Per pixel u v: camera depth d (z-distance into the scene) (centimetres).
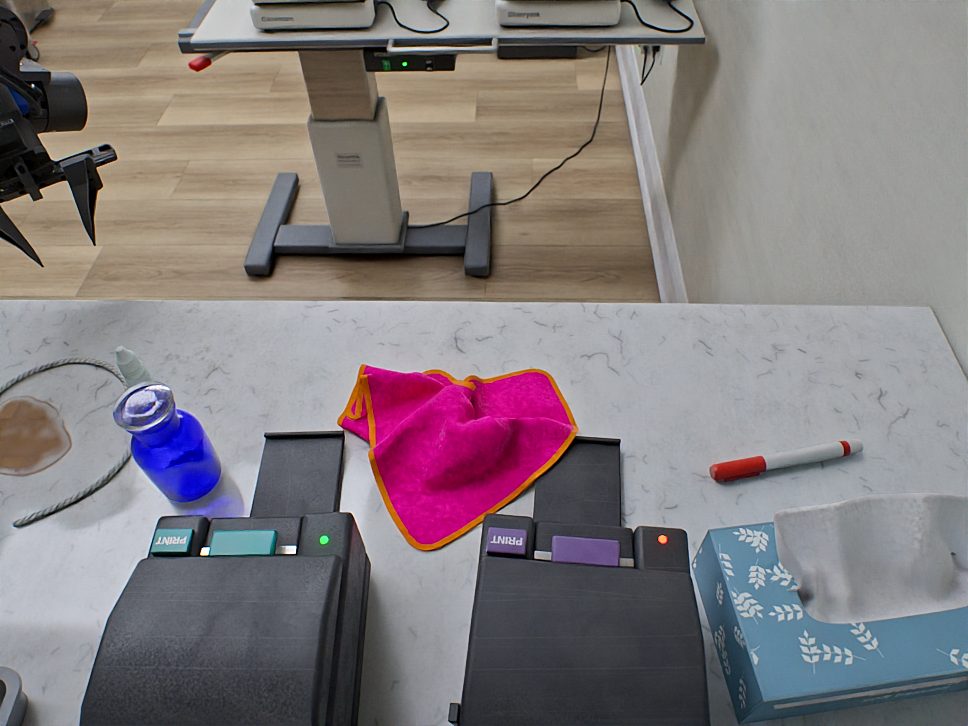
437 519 58.0
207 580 43.6
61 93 71.2
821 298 100.4
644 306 73.1
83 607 54.0
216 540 46.3
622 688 38.2
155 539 47.2
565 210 224.5
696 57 171.1
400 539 57.2
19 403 66.8
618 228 218.4
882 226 83.4
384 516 58.5
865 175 87.5
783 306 72.7
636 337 70.4
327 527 48.0
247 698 38.2
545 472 59.8
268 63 291.1
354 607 47.9
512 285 203.4
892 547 48.1
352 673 46.4
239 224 224.1
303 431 62.5
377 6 150.3
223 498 59.9
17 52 65.1
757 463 59.3
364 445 63.1
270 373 68.6
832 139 96.8
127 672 39.2
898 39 79.4
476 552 56.3
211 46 149.3
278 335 71.7
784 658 44.6
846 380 66.4
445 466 59.0
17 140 65.6
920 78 75.0
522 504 59.0
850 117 91.4
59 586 55.1
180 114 267.6
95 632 52.7
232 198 232.9
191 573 44.2
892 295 81.1
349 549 47.2
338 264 210.9
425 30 147.9
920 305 75.3
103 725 37.7
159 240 220.2
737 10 138.8
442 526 57.6
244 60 293.5
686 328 71.1
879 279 84.1
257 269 205.0
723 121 148.7
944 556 47.1
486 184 225.6
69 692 49.9
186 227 223.9
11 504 59.9
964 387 65.5
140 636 40.5
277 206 221.1
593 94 268.9
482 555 46.5
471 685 38.5
